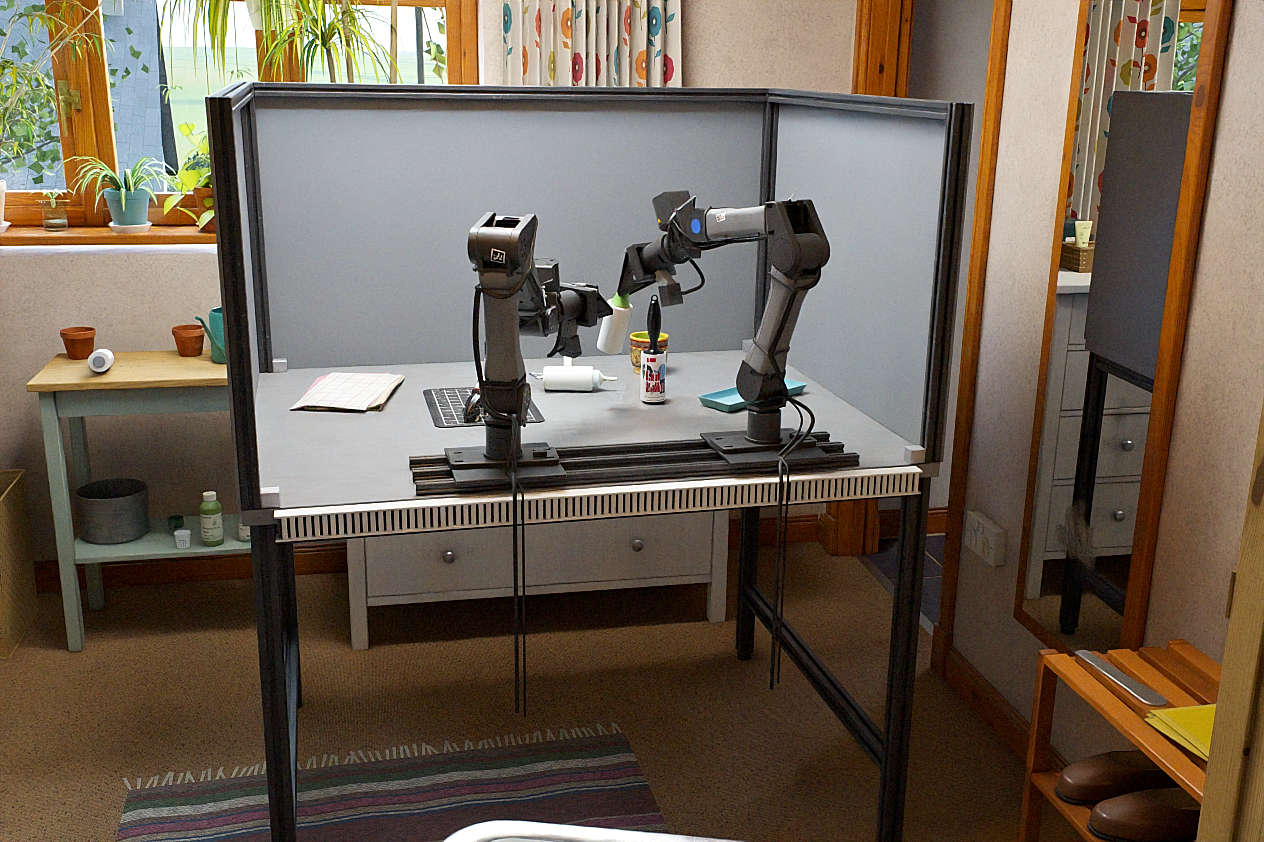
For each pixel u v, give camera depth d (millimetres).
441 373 2898
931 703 3169
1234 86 2133
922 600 3773
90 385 3174
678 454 2268
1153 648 2229
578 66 3585
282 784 2173
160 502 3749
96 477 3692
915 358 2388
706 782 2806
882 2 3630
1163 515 2370
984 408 3049
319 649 3400
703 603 3723
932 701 3179
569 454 2292
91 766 2839
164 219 3713
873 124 2512
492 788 2764
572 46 3598
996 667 3046
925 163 2310
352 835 2593
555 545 3434
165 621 3555
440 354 2993
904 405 2444
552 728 3020
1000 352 2960
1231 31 2136
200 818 2646
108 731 2983
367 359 2953
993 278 2979
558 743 2950
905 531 2359
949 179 2167
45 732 2977
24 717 3042
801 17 3744
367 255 2888
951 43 3859
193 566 3804
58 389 3161
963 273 4075
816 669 2861
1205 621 2264
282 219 2821
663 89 2925
